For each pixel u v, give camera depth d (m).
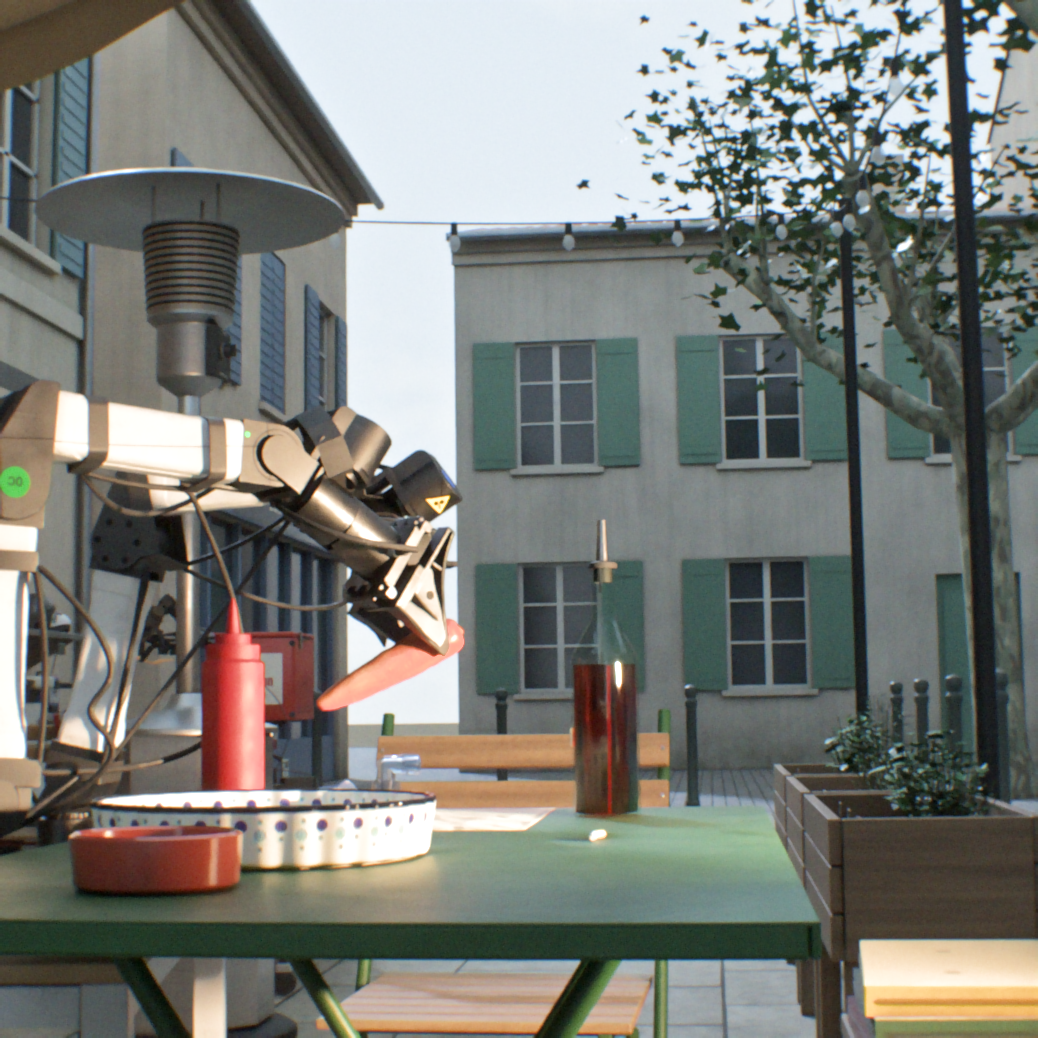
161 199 4.601
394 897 1.026
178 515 1.985
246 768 1.501
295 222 4.697
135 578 1.903
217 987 2.028
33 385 1.458
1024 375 13.796
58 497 11.230
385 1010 2.035
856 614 6.411
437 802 2.376
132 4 2.926
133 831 1.130
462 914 0.939
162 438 1.544
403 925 0.907
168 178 4.420
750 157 14.252
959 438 14.216
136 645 1.932
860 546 6.434
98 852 1.042
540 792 2.364
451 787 2.386
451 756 2.411
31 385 1.458
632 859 1.256
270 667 8.903
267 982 4.304
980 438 3.790
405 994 2.148
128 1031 1.279
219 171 4.148
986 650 3.740
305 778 5.669
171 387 4.428
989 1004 1.658
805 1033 4.248
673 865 1.204
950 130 3.883
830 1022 3.609
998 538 14.057
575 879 1.119
